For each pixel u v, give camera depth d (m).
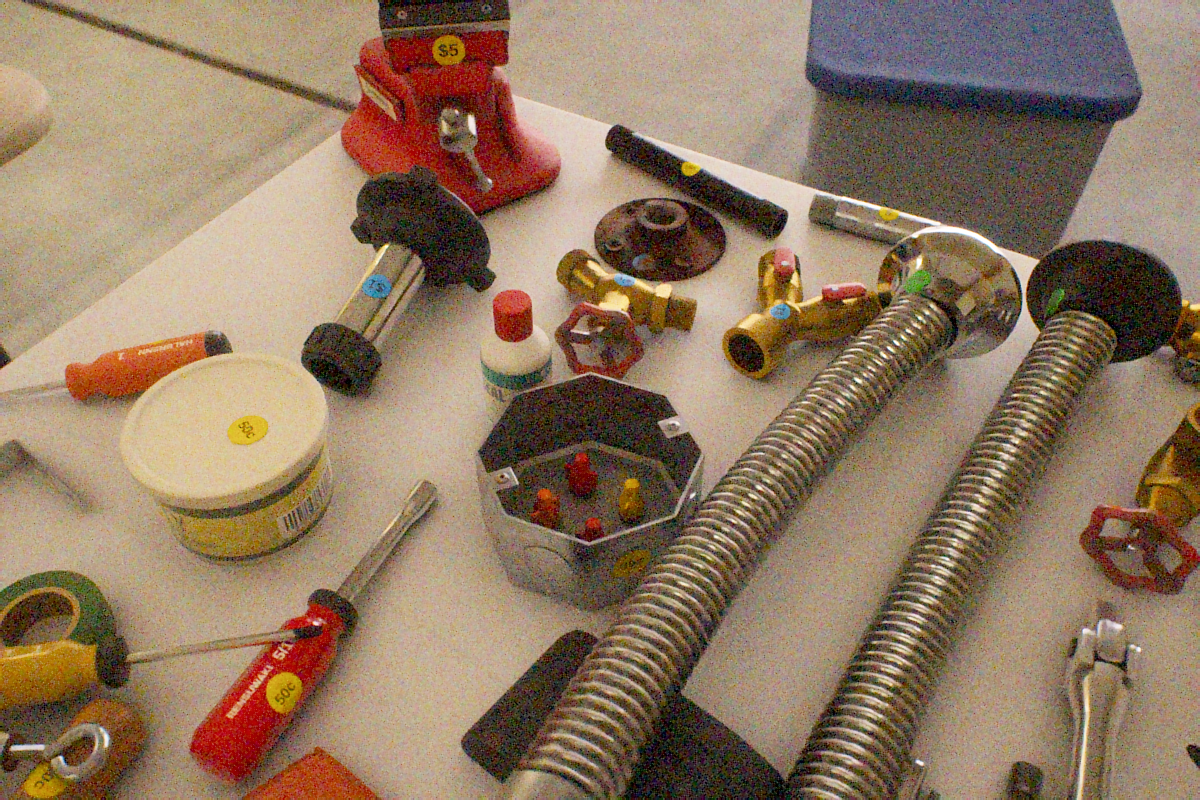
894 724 0.427
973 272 0.578
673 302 0.628
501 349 0.545
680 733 0.428
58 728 0.465
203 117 2.225
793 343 0.640
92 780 0.427
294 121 2.214
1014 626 0.502
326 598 0.482
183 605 0.509
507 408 0.528
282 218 0.728
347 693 0.477
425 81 0.623
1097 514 0.501
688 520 0.479
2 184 2.052
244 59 2.399
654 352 0.634
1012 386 0.561
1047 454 0.530
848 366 0.541
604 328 0.596
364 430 0.590
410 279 0.617
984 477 0.513
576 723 0.380
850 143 1.533
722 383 0.616
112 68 2.370
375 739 0.462
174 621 0.503
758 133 2.184
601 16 2.549
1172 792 0.445
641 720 0.393
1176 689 0.479
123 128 2.194
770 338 0.599
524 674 0.465
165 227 1.955
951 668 0.486
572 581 0.493
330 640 0.472
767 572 0.523
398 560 0.528
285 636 0.460
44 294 1.821
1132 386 0.615
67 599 0.492
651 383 0.616
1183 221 1.976
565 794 0.357
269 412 0.515
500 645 0.494
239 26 2.511
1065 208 1.551
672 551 0.456
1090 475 0.568
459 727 0.466
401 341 0.641
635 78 2.341
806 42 2.460
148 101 2.270
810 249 0.705
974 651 0.493
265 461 0.493
